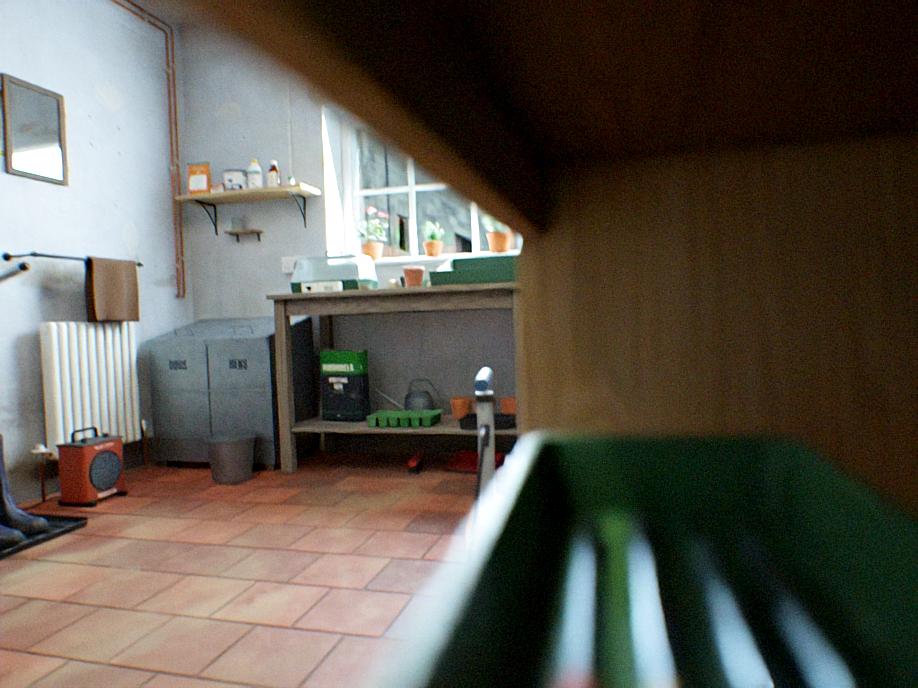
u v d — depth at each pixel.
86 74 3.022
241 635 1.442
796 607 0.232
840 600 0.261
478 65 0.312
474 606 0.194
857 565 0.257
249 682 1.249
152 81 3.450
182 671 1.295
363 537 2.081
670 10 0.261
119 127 3.222
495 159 0.347
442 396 3.363
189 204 3.713
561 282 0.526
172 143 3.555
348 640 1.405
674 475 0.382
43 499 2.656
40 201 2.772
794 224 0.478
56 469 2.803
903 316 0.462
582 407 0.526
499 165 0.357
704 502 0.377
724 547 0.328
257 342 3.016
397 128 0.215
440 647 0.158
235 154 3.620
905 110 0.405
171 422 3.194
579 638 0.216
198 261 3.719
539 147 0.469
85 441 2.575
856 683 0.185
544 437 0.397
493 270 2.734
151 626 1.498
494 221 0.430
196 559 1.930
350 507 2.434
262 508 2.453
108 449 2.646
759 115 0.407
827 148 0.469
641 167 0.505
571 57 0.306
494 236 3.281
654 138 0.454
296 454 3.065
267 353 3.030
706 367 0.499
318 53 0.153
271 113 3.545
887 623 0.227
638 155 0.502
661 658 0.202
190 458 3.174
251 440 2.911
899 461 0.467
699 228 0.496
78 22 2.982
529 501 0.325
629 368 0.515
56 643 1.426
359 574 1.775
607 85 0.346
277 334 3.000
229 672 1.288
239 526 2.239
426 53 0.229
